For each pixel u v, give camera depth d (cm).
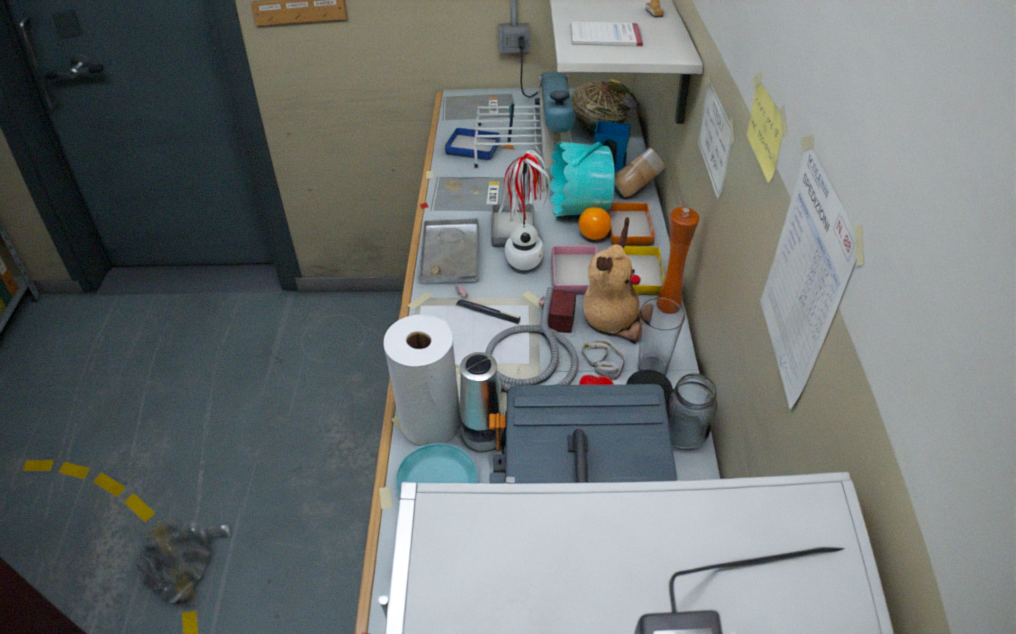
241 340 280.5
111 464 238.0
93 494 228.8
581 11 161.7
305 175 260.8
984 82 49.9
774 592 62.4
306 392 261.1
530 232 163.4
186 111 259.1
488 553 67.0
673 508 69.6
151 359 274.1
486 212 186.3
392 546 120.9
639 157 185.4
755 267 114.0
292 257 287.2
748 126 115.3
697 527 68.0
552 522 69.2
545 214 185.0
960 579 52.4
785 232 99.5
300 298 296.8
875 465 70.8
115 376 267.9
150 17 232.1
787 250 98.8
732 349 127.3
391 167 258.0
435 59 228.8
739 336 123.0
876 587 61.5
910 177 63.7
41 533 216.5
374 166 257.8
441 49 226.3
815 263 88.6
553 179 189.1
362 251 285.3
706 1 137.0
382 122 245.3
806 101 89.6
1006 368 48.4
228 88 235.9
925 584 58.1
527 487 72.2
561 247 171.5
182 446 244.1
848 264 78.6
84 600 199.9
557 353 148.4
